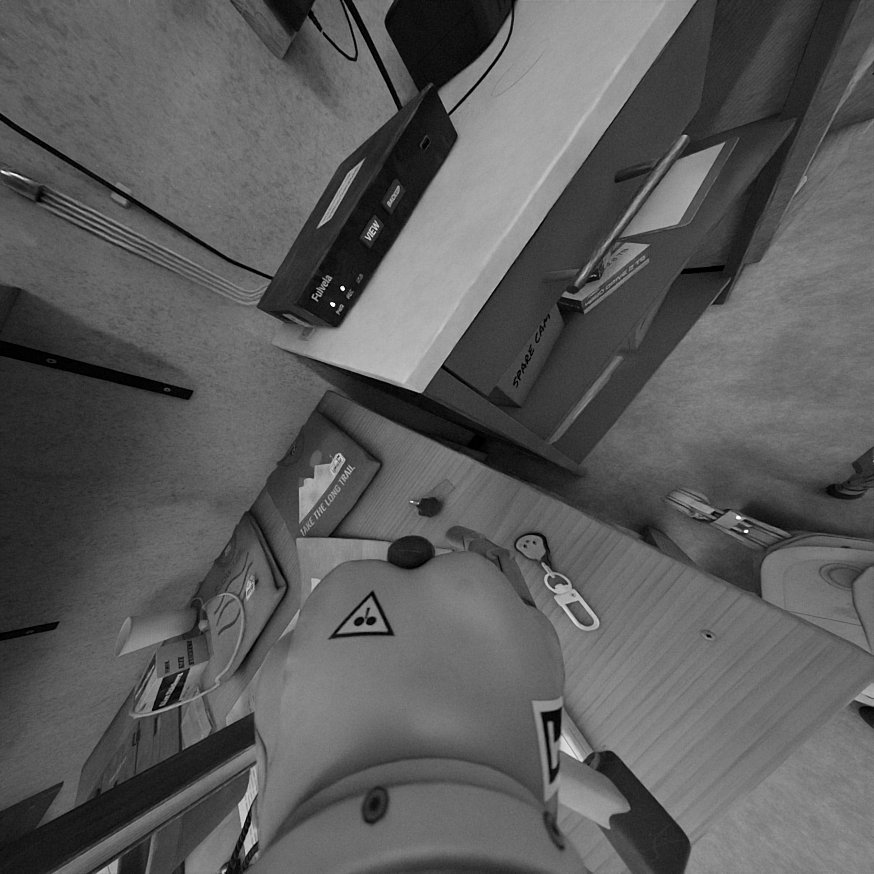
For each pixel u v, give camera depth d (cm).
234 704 42.2
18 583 44.6
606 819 8.1
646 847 7.6
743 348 76.3
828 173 69.6
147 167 31.5
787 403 67.8
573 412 73.9
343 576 8.5
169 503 52.4
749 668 15.1
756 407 70.9
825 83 43.3
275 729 6.7
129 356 38.7
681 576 17.8
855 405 61.4
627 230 53.9
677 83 22.1
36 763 65.0
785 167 50.0
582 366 50.6
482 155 24.6
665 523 74.1
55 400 36.6
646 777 16.0
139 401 41.9
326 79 36.3
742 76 45.8
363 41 36.5
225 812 32.0
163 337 39.8
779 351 71.7
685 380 82.0
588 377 49.2
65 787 74.8
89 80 26.9
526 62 25.4
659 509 75.8
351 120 39.9
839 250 71.2
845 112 68.6
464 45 32.6
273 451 60.0
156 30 27.6
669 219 49.5
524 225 19.7
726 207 44.8
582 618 20.1
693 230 46.7
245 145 35.1
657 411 83.6
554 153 18.6
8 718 55.2
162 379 42.2
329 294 28.5
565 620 20.7
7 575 43.2
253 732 30.3
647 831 7.9
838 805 48.1
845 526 57.0
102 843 19.6
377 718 5.1
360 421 47.2
